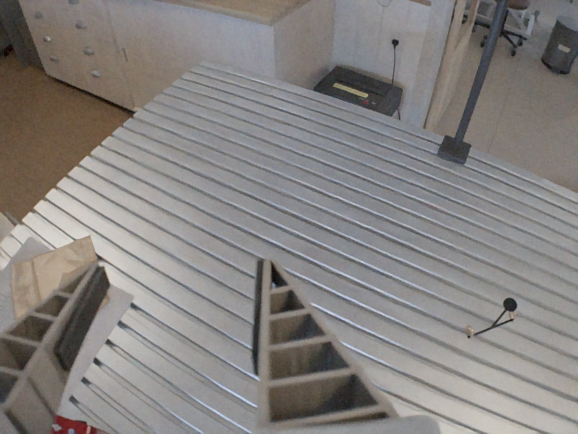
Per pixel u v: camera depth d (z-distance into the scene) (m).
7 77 2.692
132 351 0.560
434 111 1.851
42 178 1.992
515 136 2.203
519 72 2.655
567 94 2.526
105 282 0.103
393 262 0.657
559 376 0.525
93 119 2.286
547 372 0.531
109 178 0.771
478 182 0.767
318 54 1.676
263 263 0.103
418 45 1.524
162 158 0.816
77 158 2.080
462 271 0.656
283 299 0.092
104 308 0.601
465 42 1.886
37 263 0.645
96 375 0.534
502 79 2.577
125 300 0.611
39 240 0.692
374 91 1.639
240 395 0.527
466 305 0.607
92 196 0.742
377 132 0.856
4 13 2.373
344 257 0.674
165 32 1.621
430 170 0.784
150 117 0.885
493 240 0.682
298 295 0.089
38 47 2.315
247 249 0.672
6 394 0.070
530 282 0.636
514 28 2.998
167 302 0.624
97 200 0.736
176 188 0.753
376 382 0.538
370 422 0.056
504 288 0.630
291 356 0.076
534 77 2.630
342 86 1.656
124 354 0.569
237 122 0.868
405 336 0.579
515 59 2.773
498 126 2.252
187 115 0.886
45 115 2.338
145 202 0.748
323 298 0.618
